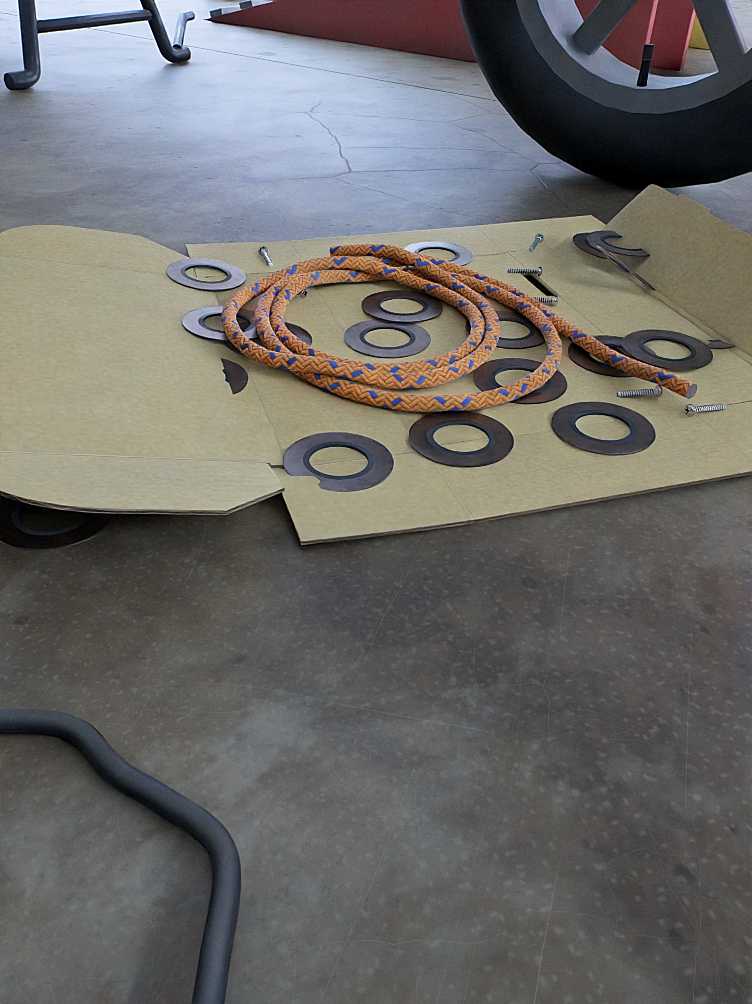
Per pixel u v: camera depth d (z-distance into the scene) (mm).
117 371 510
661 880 284
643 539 433
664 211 706
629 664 363
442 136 1083
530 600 392
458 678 352
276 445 482
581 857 290
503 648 367
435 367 553
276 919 268
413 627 375
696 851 294
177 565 401
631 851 292
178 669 349
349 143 1034
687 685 355
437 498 447
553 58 893
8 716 315
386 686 347
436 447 485
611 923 272
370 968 257
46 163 910
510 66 911
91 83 1241
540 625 379
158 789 293
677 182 896
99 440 443
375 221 808
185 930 264
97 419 460
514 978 257
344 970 257
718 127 830
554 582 403
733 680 358
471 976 257
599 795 310
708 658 368
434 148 1033
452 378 546
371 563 408
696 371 570
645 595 399
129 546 410
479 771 316
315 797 304
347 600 387
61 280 601
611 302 658
